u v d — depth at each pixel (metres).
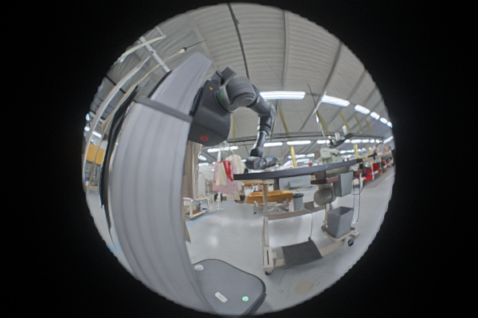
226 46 2.347
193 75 0.169
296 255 0.368
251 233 1.035
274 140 12.791
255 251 0.632
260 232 1.036
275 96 2.075
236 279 0.190
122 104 0.178
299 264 0.279
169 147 0.109
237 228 1.224
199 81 0.185
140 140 0.075
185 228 0.558
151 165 0.085
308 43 1.311
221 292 0.107
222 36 1.765
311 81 3.681
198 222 1.378
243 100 0.265
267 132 0.452
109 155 0.195
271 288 0.172
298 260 0.316
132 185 0.060
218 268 0.262
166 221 0.082
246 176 0.516
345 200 1.106
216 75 0.418
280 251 0.559
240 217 1.752
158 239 0.062
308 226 0.868
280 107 6.183
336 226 0.316
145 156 0.080
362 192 0.894
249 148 15.534
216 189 1.978
